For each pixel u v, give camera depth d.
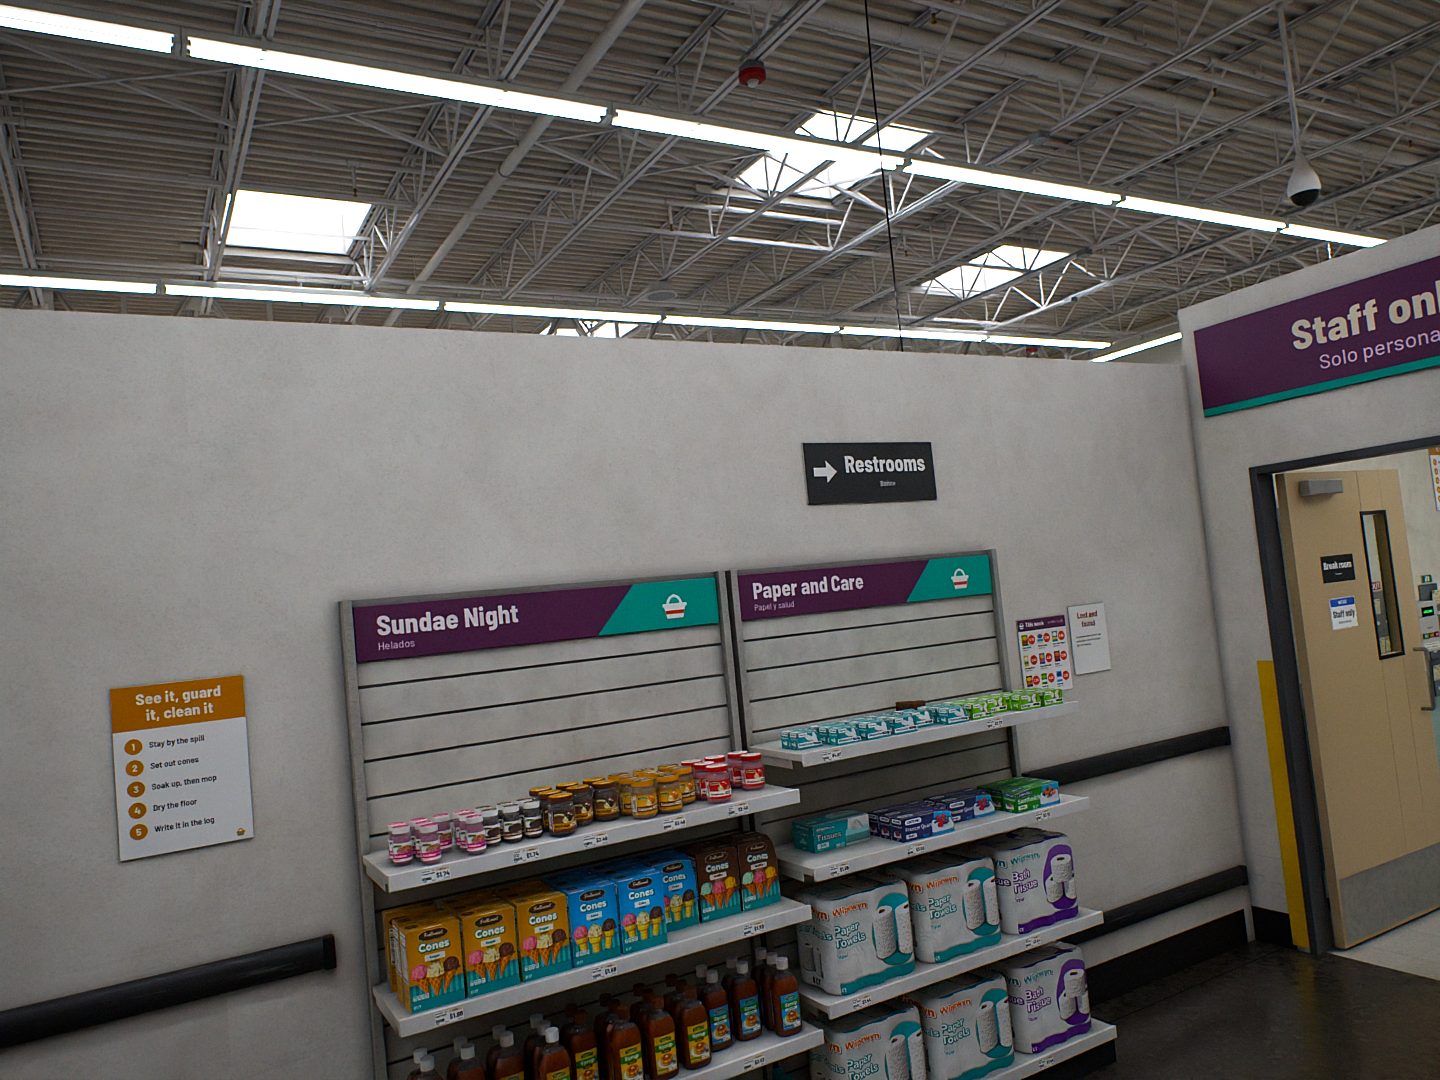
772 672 3.444
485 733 2.947
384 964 2.752
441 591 2.965
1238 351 4.514
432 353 3.020
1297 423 4.319
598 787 2.870
